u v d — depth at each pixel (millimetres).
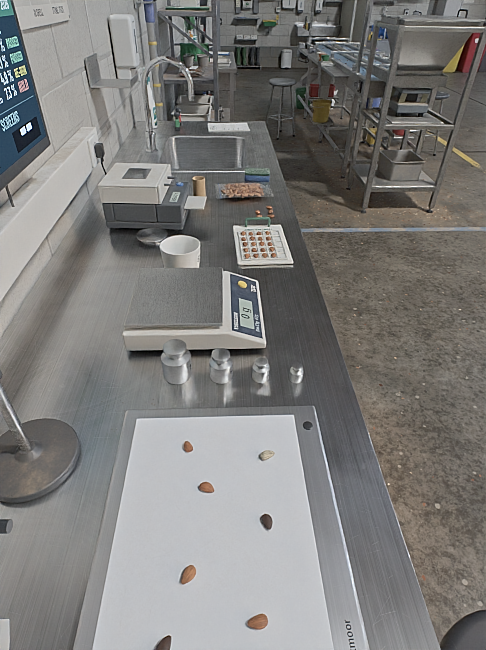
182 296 873
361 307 2501
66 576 518
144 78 1675
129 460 621
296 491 586
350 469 639
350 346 2226
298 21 9551
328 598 485
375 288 2662
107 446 666
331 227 3337
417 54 2993
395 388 1995
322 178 4201
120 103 1939
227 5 9314
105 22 1710
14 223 834
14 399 739
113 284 1027
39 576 518
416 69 3104
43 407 725
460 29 2772
